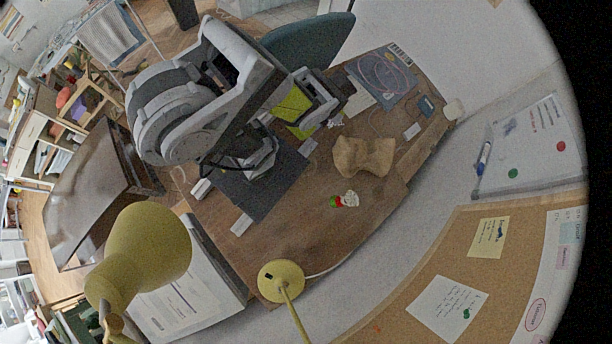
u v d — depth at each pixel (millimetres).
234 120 134
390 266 311
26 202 1222
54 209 772
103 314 77
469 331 68
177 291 441
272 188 447
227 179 442
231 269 552
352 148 446
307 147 472
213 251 522
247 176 353
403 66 525
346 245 464
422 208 380
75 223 762
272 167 386
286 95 147
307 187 485
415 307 167
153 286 160
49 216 765
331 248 464
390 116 513
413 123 512
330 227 471
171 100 97
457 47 312
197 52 123
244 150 233
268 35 317
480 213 172
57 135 850
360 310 264
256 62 90
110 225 1038
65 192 788
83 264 991
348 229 470
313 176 488
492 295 70
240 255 463
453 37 295
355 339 196
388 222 478
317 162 493
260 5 1389
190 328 427
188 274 448
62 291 1079
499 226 116
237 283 514
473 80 338
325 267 457
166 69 104
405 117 514
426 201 387
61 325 334
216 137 144
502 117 216
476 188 215
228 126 139
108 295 91
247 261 461
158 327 422
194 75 109
